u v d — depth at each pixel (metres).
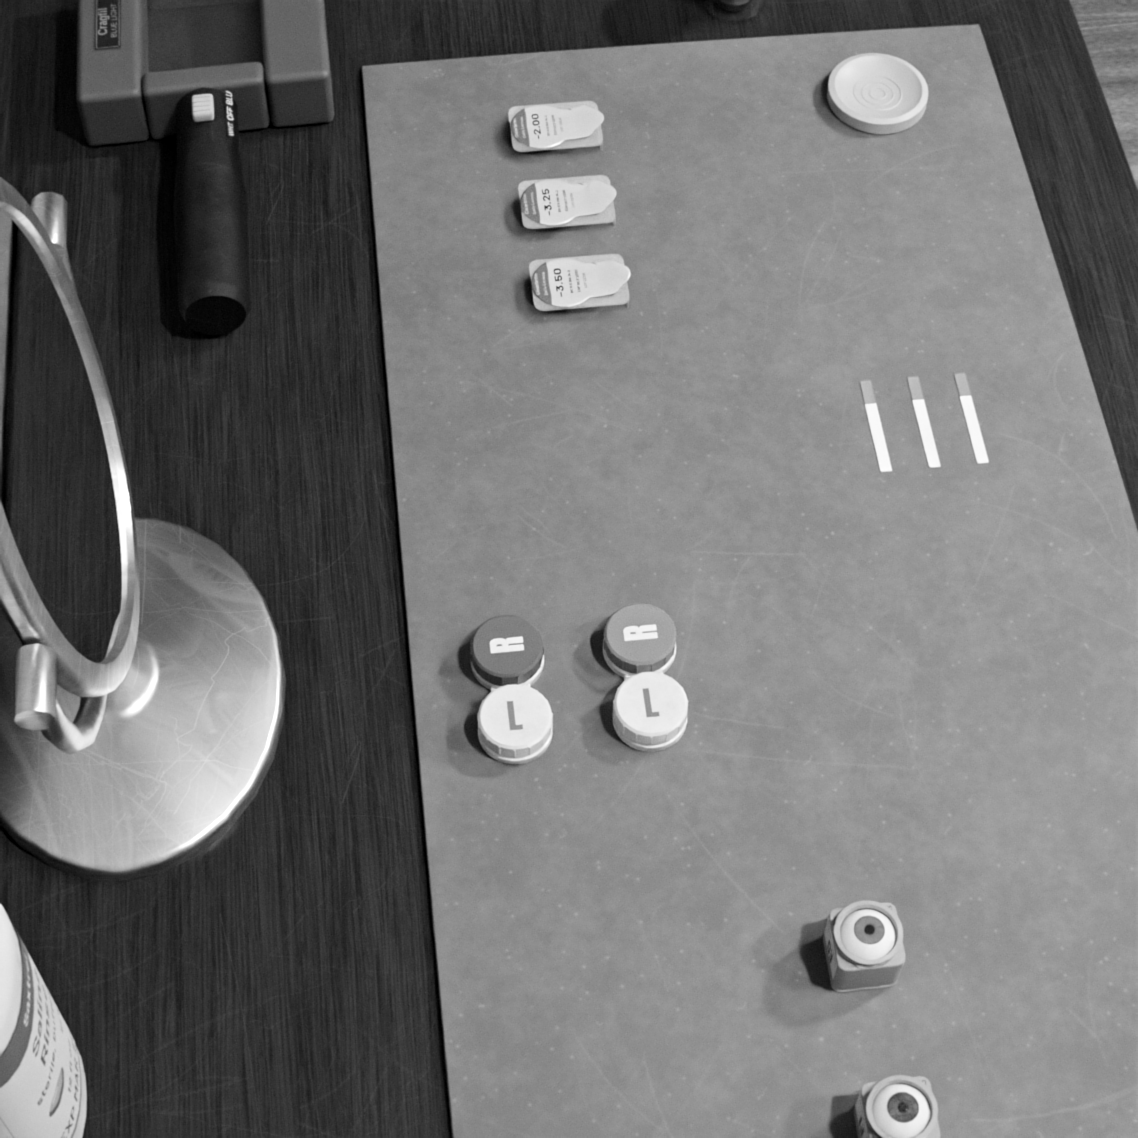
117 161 1.070
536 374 0.993
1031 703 0.901
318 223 1.048
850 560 0.939
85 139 1.078
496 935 0.844
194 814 0.866
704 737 0.892
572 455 0.969
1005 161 1.067
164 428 0.981
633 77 1.097
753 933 0.845
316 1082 0.815
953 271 1.028
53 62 1.109
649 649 0.898
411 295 1.018
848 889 0.855
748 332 1.007
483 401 0.985
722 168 1.063
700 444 0.972
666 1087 0.811
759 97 1.090
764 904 0.852
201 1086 0.814
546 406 0.983
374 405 0.988
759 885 0.856
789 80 1.096
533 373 0.994
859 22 1.126
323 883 0.860
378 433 0.980
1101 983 0.833
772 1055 0.818
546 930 0.846
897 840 0.867
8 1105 0.720
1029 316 1.014
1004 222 1.045
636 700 0.885
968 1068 0.815
